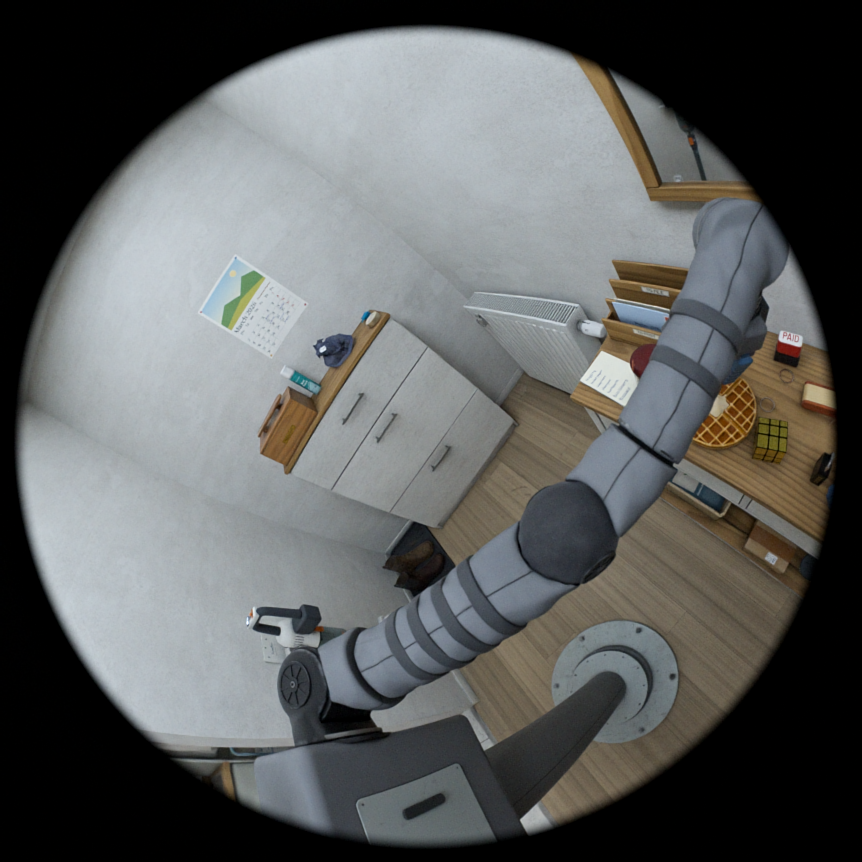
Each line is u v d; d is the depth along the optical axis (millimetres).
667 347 202
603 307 831
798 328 297
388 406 1387
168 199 755
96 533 687
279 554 1420
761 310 190
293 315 1256
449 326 1626
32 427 663
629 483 216
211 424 1270
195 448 1269
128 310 869
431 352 1367
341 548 1851
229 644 788
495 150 498
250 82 471
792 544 480
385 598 1653
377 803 165
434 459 1630
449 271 1376
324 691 267
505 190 621
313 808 137
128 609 595
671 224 384
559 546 230
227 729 510
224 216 916
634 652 810
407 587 1700
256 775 200
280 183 955
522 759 324
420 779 211
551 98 295
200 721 479
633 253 536
